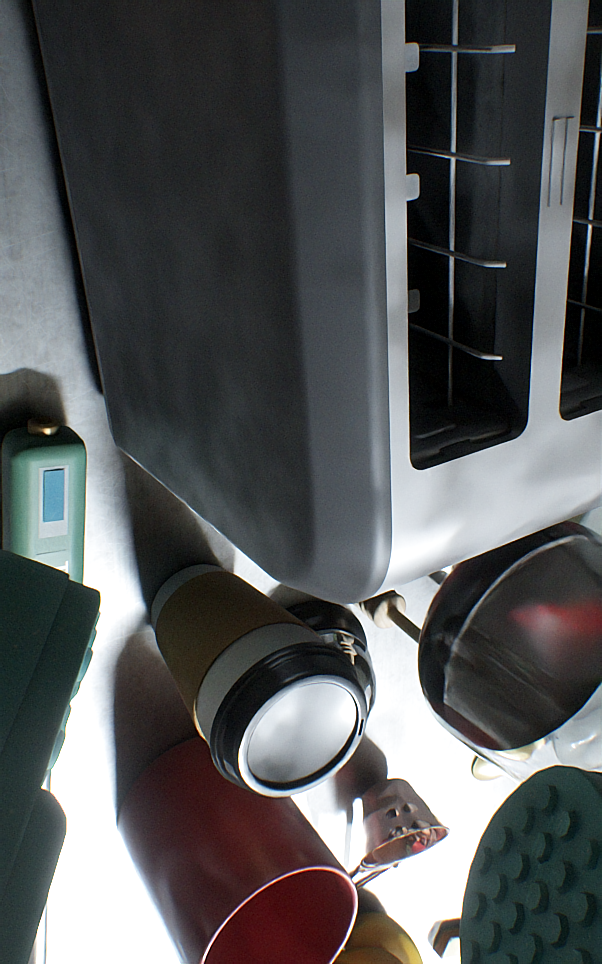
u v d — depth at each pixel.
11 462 0.356
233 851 0.416
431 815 0.539
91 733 0.447
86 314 0.371
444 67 0.252
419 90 0.264
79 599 0.080
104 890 0.488
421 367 0.300
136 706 0.455
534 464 0.268
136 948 0.515
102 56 0.271
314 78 0.199
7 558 0.080
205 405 0.283
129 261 0.300
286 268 0.220
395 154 0.208
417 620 0.536
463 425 0.267
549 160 0.230
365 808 0.550
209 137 0.232
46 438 0.360
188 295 0.270
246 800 0.442
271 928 0.467
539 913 0.093
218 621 0.388
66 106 0.306
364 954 0.576
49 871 0.063
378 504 0.243
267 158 0.212
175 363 0.293
